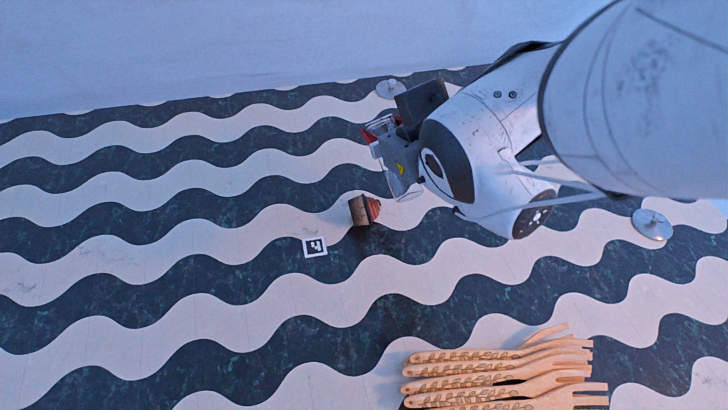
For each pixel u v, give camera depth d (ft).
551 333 2.206
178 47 3.253
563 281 2.515
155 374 2.035
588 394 2.114
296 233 2.600
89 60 3.161
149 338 2.140
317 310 2.295
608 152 0.634
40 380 1.984
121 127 3.074
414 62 3.945
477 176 1.367
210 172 2.862
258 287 2.356
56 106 3.395
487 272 2.518
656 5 0.534
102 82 3.328
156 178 2.797
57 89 3.282
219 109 3.271
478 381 2.017
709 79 0.457
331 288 2.383
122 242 2.477
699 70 0.465
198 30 3.185
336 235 2.611
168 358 2.085
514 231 1.430
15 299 2.219
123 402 1.950
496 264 2.558
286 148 3.055
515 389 2.018
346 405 2.006
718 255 2.715
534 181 1.388
